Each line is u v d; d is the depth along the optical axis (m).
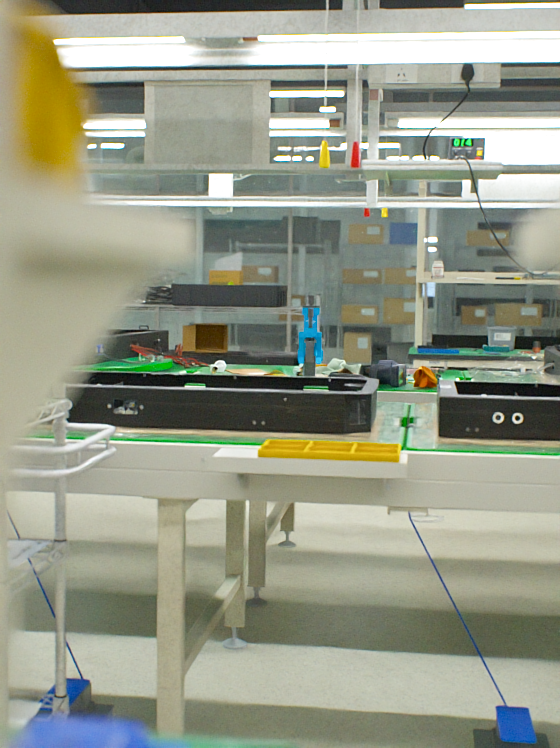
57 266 0.408
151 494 2.511
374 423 2.844
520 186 4.199
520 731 2.508
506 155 4.196
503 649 3.496
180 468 2.497
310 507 5.658
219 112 3.141
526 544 4.919
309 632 3.637
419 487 2.429
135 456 2.508
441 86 3.010
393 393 3.774
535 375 4.442
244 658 3.377
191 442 2.506
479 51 2.775
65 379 0.421
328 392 2.635
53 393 0.407
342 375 3.980
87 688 2.785
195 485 2.495
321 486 2.457
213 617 3.016
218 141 3.148
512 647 3.517
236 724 2.873
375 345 4.135
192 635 2.852
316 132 4.275
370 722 2.899
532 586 4.234
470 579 4.321
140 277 0.527
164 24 2.767
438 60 2.790
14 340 0.367
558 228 0.380
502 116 4.089
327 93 10.405
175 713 2.579
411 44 2.817
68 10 8.759
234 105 3.133
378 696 3.083
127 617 3.770
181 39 2.845
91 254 0.399
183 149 3.163
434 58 2.791
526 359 5.691
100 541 4.857
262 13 2.748
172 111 3.158
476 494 2.413
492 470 2.404
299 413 2.638
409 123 4.145
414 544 4.888
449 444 2.512
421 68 3.000
